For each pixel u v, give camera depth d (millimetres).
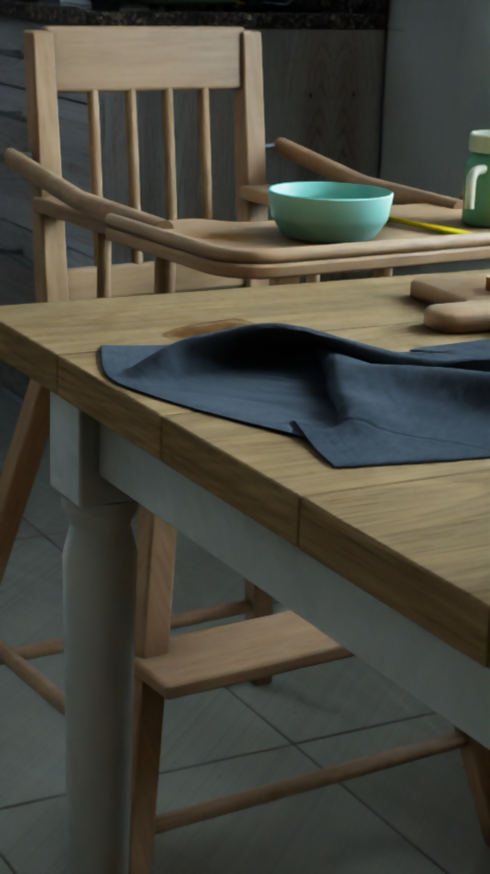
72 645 1338
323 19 3230
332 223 1546
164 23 3076
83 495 1282
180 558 2923
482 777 1970
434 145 3214
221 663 1726
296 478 914
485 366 1105
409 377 1073
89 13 3033
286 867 1950
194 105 3149
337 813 2076
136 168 1986
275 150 2088
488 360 1103
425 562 794
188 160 3173
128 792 1389
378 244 1518
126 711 1361
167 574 1744
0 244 3692
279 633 1806
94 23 3018
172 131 2005
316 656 1766
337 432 982
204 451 979
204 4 3208
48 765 2174
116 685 1345
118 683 1346
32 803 2077
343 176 1972
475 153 1686
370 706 2373
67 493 1302
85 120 3202
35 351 1207
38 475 3353
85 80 1933
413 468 938
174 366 1113
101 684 1340
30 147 1922
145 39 1966
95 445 1276
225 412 1031
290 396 1072
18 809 2062
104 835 1381
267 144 2080
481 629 749
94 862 1387
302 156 2039
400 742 2269
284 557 1033
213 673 1702
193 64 2005
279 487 903
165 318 1295
